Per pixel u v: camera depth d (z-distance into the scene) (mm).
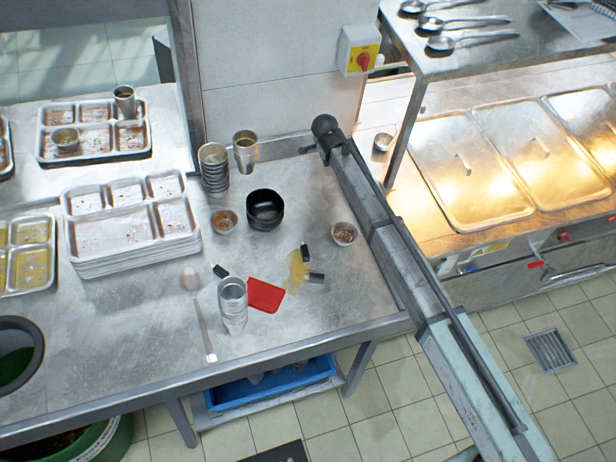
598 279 2704
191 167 1709
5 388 1275
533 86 2121
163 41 2753
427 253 1608
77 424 1294
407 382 2297
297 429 2141
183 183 1565
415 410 2231
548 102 2066
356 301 1513
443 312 1078
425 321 1067
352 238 1634
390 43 2799
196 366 1362
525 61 1408
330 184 1755
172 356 1371
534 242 1851
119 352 1364
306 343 1402
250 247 1584
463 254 1725
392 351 2373
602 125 2011
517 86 2111
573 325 2537
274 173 1759
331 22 1436
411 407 2236
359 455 2107
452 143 1887
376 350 2368
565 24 1504
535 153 1896
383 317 1468
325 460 2084
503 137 1929
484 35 1412
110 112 1789
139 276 1494
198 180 1712
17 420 1249
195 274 1506
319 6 1381
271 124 1683
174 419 1657
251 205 1639
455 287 1974
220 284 1245
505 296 2285
